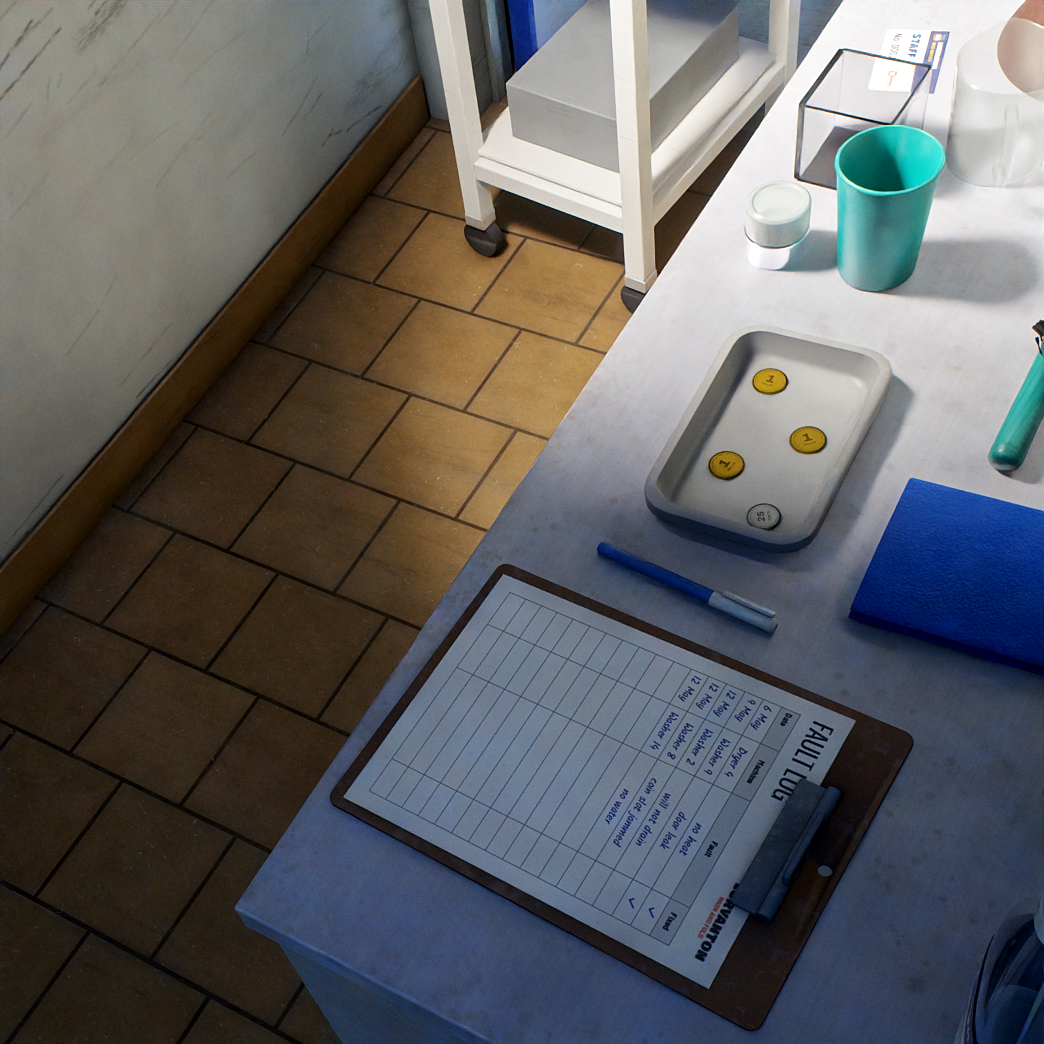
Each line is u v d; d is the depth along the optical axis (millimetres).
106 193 2168
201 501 2389
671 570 1069
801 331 1181
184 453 2456
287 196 2552
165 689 2188
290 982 1896
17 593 2285
